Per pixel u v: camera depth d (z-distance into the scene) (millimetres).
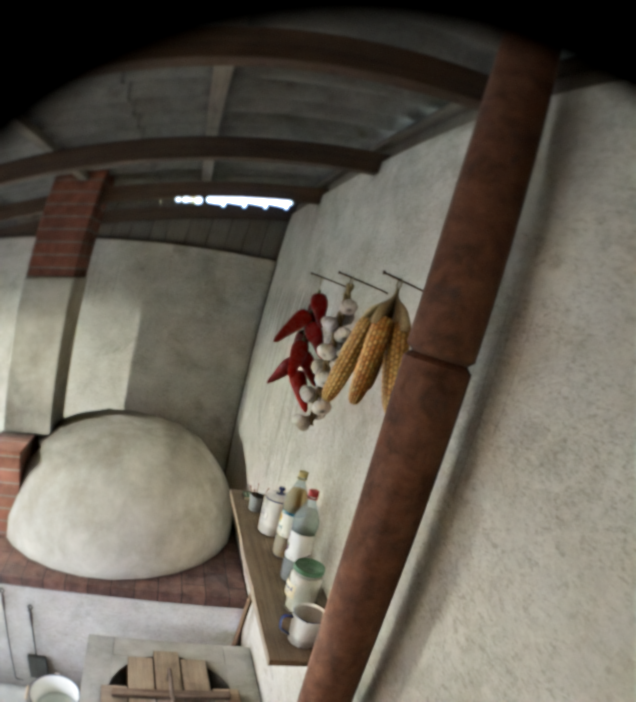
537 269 714
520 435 758
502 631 756
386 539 889
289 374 1593
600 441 598
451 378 765
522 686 694
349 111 1197
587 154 554
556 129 610
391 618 1104
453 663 868
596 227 572
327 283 1872
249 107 1129
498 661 755
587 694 574
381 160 1442
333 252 1858
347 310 1253
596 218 569
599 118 500
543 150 657
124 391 3296
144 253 2822
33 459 2258
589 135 536
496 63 505
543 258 697
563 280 656
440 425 804
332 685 1038
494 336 831
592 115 513
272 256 3152
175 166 1910
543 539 693
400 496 854
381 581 927
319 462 1684
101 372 3166
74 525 2164
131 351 3165
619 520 562
